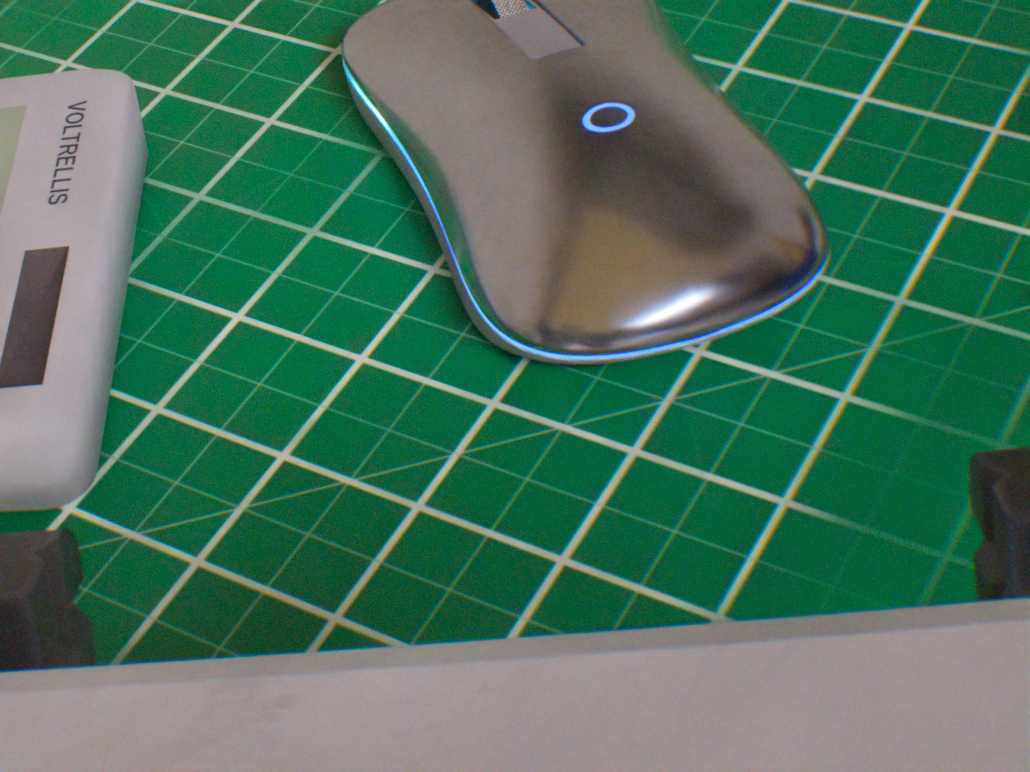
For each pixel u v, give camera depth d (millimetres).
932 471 332
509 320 357
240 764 126
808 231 360
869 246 374
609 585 324
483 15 409
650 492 337
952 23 421
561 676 131
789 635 132
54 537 190
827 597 316
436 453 351
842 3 431
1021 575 166
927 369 349
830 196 386
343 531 340
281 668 138
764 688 126
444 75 396
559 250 357
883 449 337
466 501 341
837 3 432
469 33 404
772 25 429
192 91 440
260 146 422
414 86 400
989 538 176
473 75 391
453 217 375
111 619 333
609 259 354
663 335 351
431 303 379
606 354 352
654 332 351
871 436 340
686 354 360
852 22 426
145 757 129
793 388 350
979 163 387
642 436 347
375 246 393
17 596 179
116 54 454
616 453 345
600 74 378
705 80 386
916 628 130
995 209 377
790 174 369
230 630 328
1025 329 353
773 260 355
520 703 128
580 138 367
